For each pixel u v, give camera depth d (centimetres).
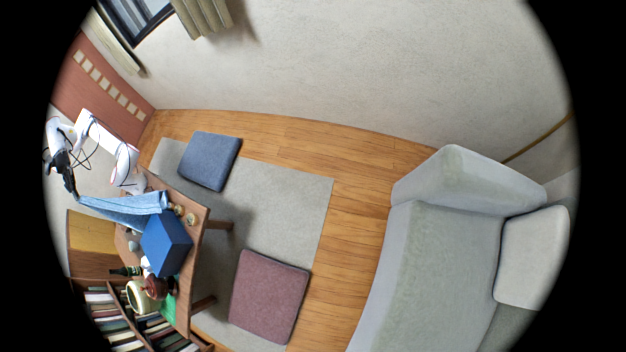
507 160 41.9
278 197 89.1
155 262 34.4
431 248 37.6
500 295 16.4
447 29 27.9
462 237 36.4
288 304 61.0
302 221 83.1
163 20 37.0
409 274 36.4
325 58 60.0
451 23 25.0
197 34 44.2
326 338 56.0
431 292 31.7
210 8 33.1
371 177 88.8
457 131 68.2
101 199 21.0
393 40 42.3
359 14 37.4
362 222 80.3
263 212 86.7
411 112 72.5
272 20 45.8
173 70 77.5
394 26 37.0
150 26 37.6
